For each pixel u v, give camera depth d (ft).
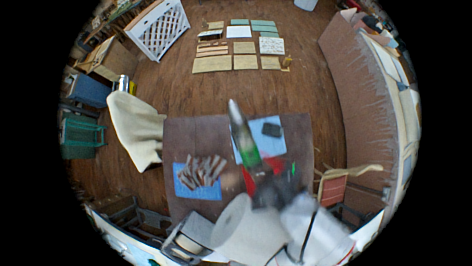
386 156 1.994
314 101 4.795
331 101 4.807
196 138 2.115
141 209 3.566
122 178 3.971
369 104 2.895
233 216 1.295
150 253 1.267
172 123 2.172
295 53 5.358
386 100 2.061
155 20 3.494
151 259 1.175
